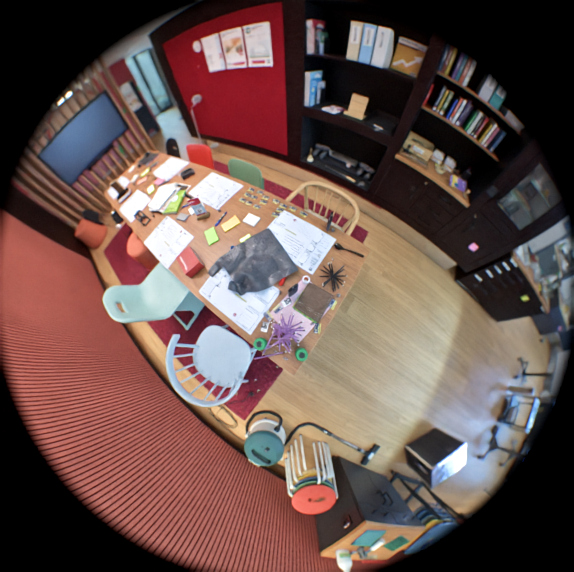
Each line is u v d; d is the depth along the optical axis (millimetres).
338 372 1447
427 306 1572
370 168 1514
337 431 1277
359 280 1695
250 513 556
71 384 498
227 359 1095
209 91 1289
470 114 500
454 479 831
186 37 565
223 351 1112
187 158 2528
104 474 277
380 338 1514
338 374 1442
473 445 957
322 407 1358
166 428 854
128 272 1843
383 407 1312
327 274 938
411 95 583
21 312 355
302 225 1037
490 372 1237
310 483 727
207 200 1148
